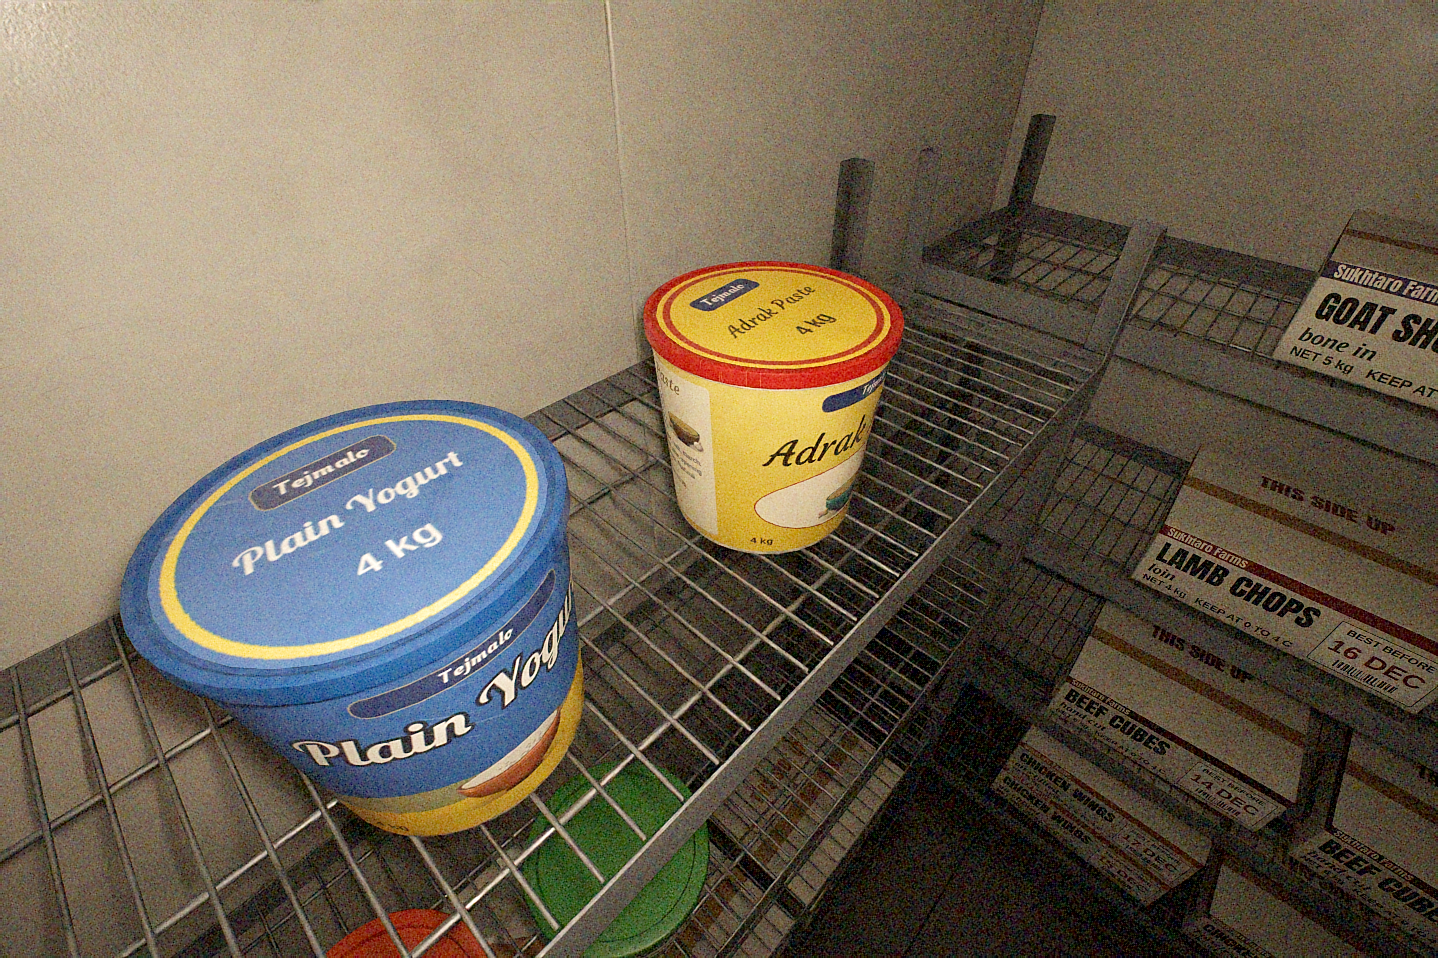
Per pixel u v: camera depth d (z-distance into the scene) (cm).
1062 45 112.0
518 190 55.7
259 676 22.2
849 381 40.8
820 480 46.5
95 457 41.7
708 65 64.6
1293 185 99.7
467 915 31.8
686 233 73.0
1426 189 89.5
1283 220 102.6
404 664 23.1
